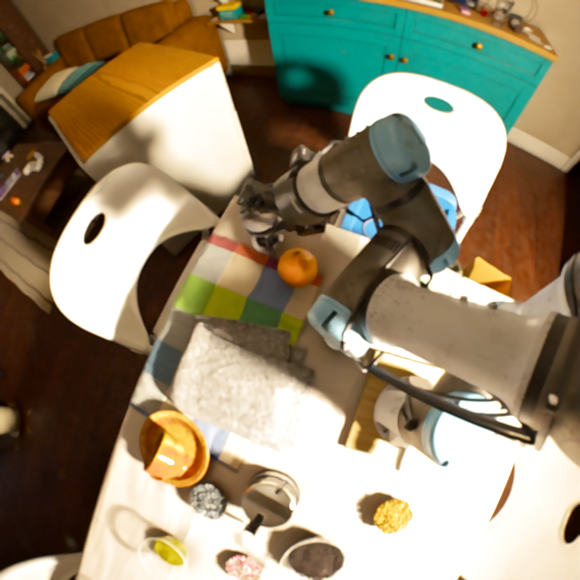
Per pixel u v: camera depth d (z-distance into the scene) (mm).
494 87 972
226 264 546
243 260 546
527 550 325
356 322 212
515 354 107
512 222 1327
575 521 766
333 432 439
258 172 1532
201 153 1070
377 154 199
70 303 530
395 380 203
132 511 403
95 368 1252
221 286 528
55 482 1049
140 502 410
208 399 439
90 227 1536
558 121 1150
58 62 1592
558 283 157
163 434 419
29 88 1478
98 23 1260
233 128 1099
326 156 252
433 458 233
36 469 1071
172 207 718
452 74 1031
